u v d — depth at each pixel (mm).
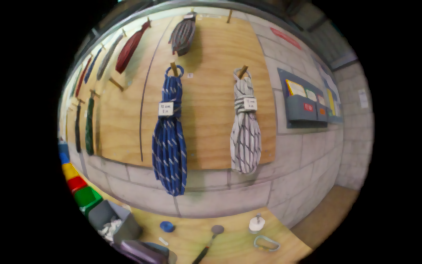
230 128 342
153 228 187
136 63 297
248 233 205
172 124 242
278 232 161
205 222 287
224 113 341
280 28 490
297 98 333
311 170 441
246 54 369
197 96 331
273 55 423
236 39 368
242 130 265
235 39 367
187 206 328
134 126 294
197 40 340
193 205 332
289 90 394
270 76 406
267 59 411
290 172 409
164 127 236
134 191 294
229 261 78
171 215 313
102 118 261
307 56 518
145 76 305
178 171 237
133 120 294
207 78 338
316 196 480
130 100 293
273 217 259
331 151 517
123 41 272
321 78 522
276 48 435
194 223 275
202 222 286
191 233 214
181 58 328
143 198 299
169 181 226
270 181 384
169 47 321
